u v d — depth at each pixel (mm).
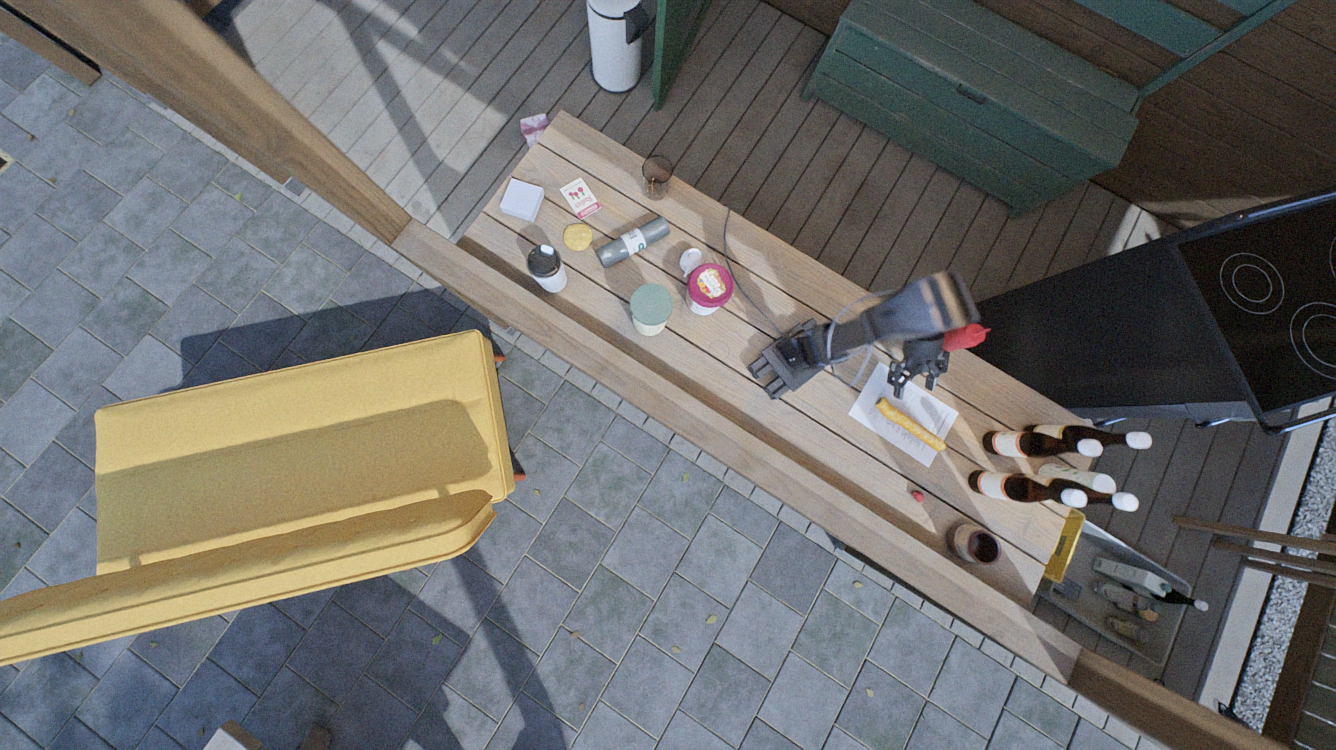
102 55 1248
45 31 1924
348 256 1946
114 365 1836
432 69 2129
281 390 1421
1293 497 1851
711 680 1672
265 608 1681
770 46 2199
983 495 982
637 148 2077
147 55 467
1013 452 925
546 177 1099
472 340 1479
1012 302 1555
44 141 2013
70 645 944
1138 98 1693
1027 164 1801
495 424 1452
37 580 1681
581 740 1627
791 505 863
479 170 2037
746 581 1745
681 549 1755
